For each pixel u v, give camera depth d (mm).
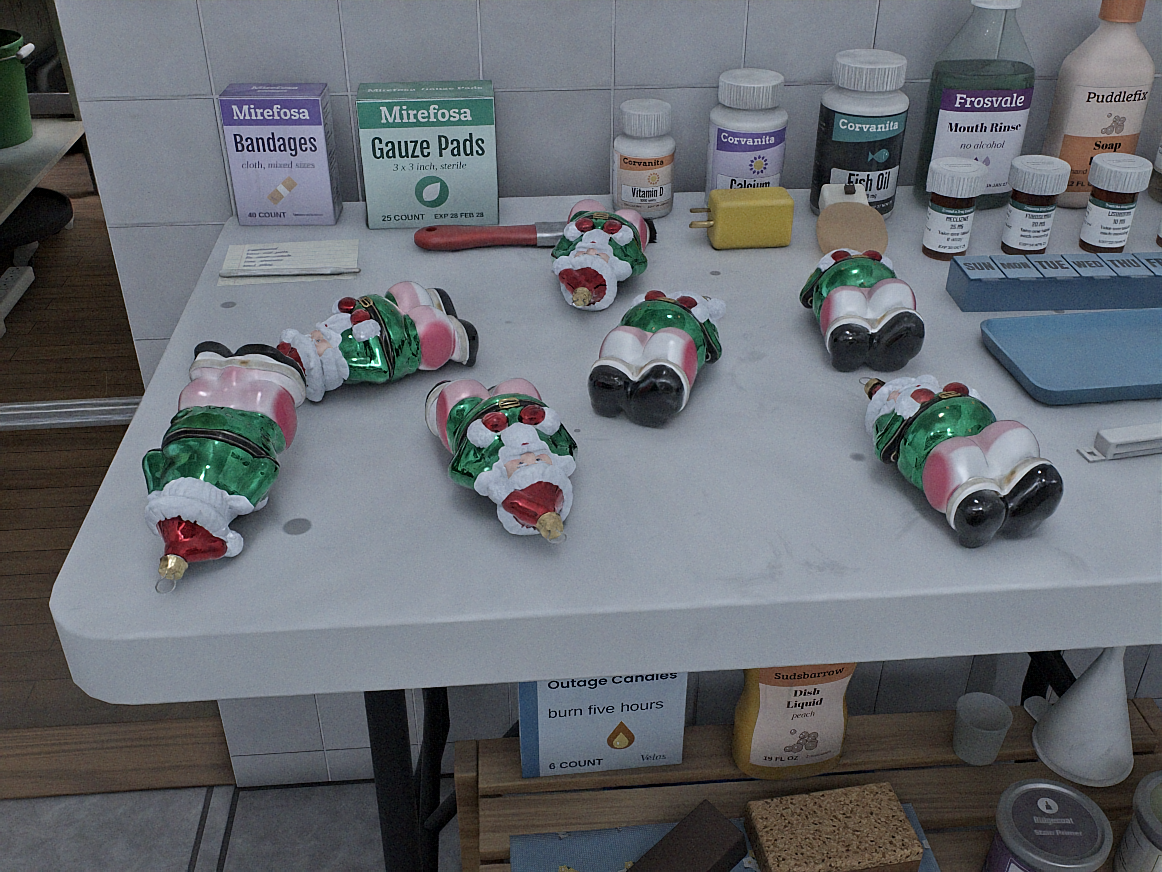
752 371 730
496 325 784
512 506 559
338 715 1327
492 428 581
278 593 547
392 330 686
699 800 866
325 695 1309
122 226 1000
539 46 947
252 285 838
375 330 680
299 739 1342
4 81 2683
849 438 664
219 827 1329
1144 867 774
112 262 2678
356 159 986
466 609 537
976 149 932
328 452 651
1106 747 868
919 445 593
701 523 594
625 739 873
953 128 924
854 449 654
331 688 550
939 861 820
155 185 981
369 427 673
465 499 612
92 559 569
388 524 593
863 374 727
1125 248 897
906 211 963
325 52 935
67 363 2266
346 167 987
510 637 542
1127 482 626
